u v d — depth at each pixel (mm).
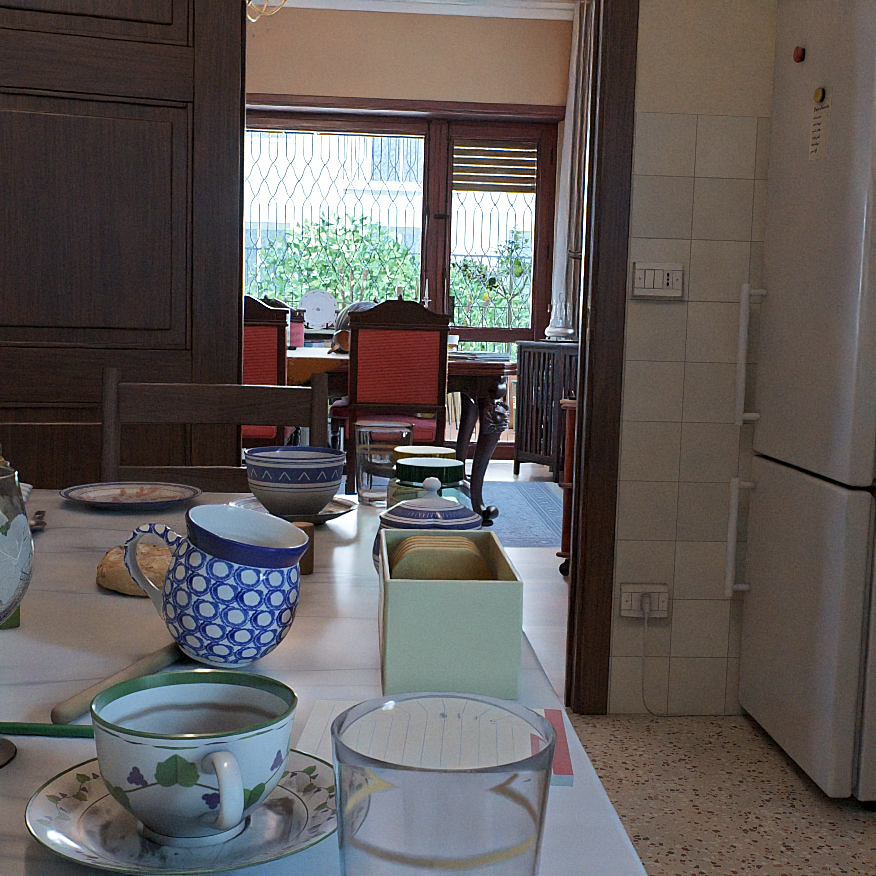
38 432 2654
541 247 7826
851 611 2385
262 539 819
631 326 2923
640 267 2883
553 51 7465
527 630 3798
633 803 2473
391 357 5233
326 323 7696
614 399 2925
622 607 2972
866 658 2408
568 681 3056
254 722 561
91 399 2679
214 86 2691
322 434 1911
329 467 1284
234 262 2749
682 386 2948
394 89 7422
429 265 7788
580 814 569
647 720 2985
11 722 651
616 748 2785
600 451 2937
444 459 1098
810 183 2595
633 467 2962
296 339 6723
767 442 2831
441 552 833
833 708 2412
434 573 834
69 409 2678
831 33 2496
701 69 2867
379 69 7403
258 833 525
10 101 2569
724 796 2524
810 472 2632
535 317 7874
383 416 5498
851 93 2387
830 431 2455
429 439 5317
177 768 484
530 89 7480
